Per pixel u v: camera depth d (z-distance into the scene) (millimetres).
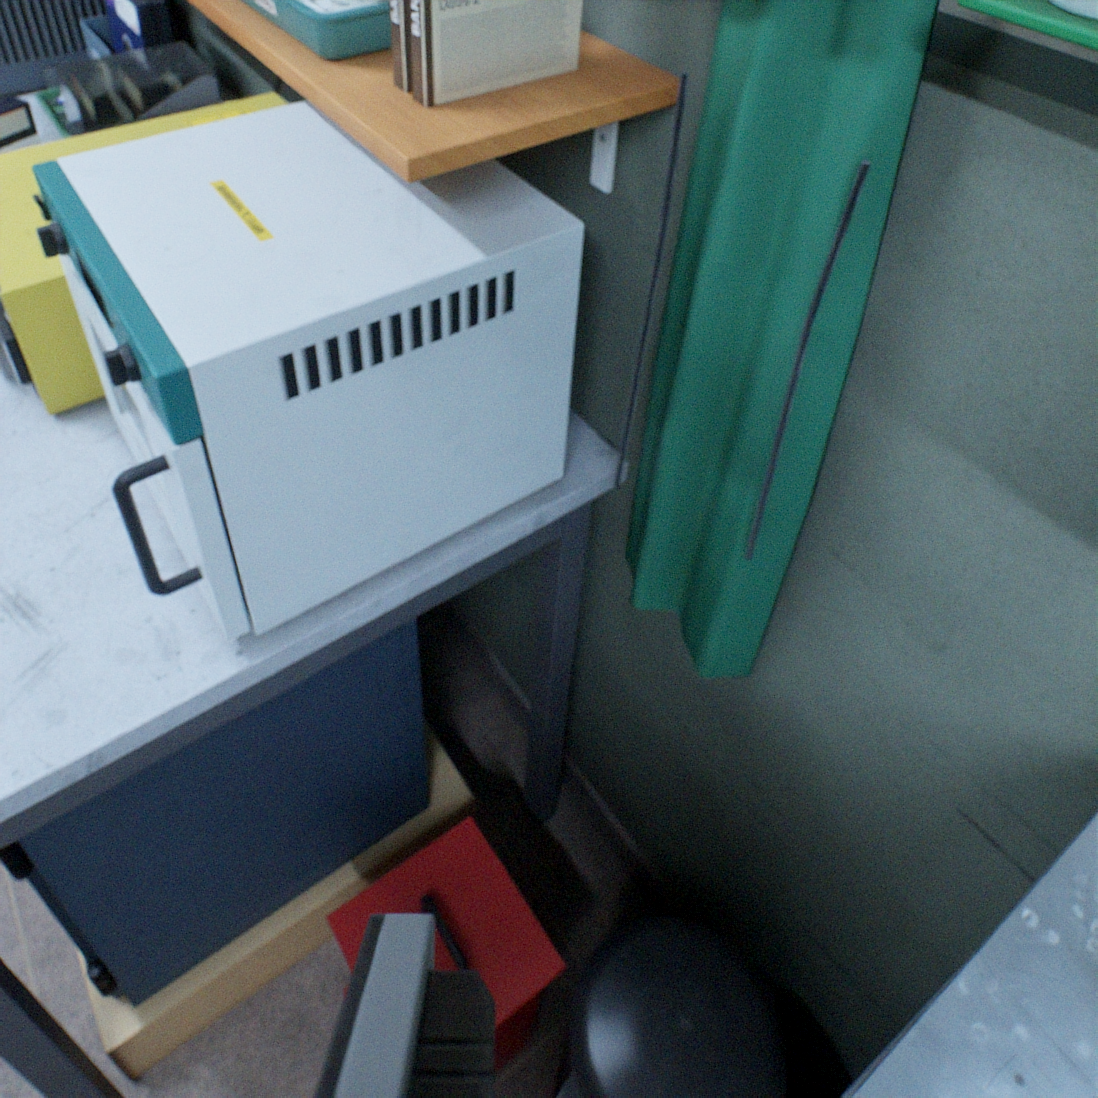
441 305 676
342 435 687
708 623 836
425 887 1048
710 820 1069
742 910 1079
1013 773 655
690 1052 868
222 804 952
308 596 764
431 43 604
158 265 658
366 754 1076
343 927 1013
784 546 748
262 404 624
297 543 721
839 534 721
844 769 820
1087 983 457
